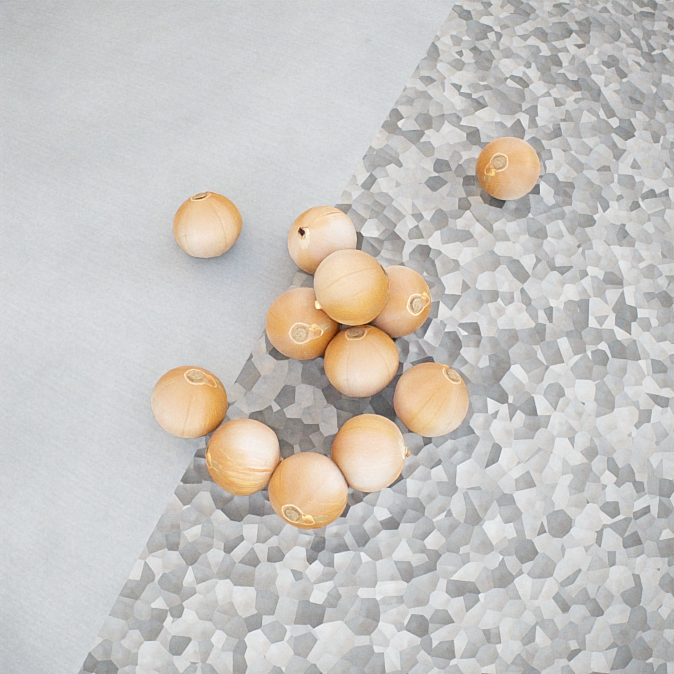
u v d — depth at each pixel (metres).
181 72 0.910
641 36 0.966
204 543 0.691
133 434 0.730
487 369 0.764
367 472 0.658
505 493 0.715
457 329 0.781
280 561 0.686
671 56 0.954
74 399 0.742
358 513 0.706
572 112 0.900
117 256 0.806
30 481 0.707
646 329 0.786
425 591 0.677
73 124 0.877
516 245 0.821
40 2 0.970
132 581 0.674
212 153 0.860
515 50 0.939
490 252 0.817
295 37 0.936
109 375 0.753
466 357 0.769
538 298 0.797
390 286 0.719
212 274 0.799
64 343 0.765
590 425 0.743
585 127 0.891
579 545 0.695
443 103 0.897
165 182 0.844
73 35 0.940
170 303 0.785
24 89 0.901
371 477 0.661
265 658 0.650
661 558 0.689
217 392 0.690
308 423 0.739
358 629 0.663
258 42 0.932
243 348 0.768
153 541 0.690
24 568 0.673
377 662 0.651
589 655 0.652
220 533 0.695
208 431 0.691
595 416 0.747
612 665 0.647
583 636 0.659
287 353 0.727
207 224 0.744
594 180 0.860
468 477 0.721
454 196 0.844
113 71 0.911
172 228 0.820
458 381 0.693
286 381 0.755
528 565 0.687
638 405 0.752
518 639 0.659
